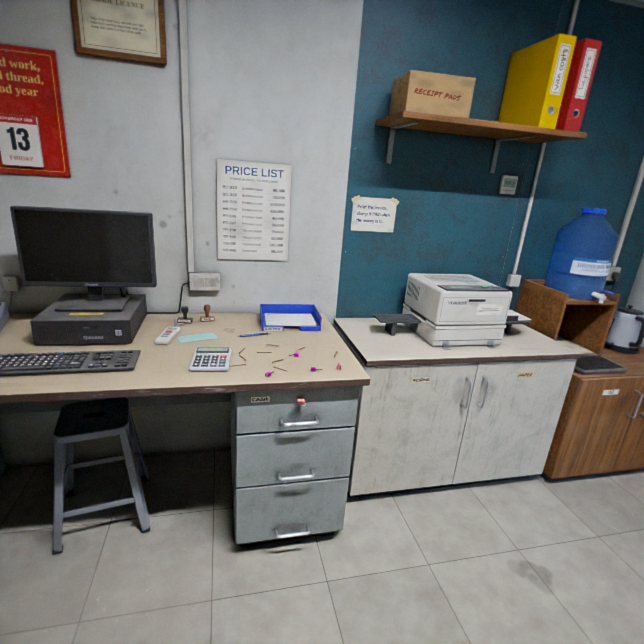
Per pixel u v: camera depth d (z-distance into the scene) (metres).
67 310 1.456
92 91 1.489
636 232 2.250
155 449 2.034
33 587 1.357
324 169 1.765
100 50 1.439
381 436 1.705
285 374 1.327
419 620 1.345
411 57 1.691
